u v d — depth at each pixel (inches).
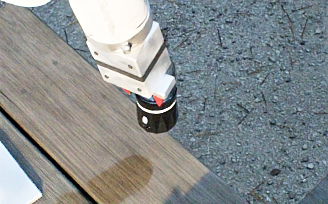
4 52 51.27
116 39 34.70
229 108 82.51
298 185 77.45
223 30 87.74
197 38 87.25
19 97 49.39
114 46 35.18
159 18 89.23
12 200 45.38
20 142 47.71
